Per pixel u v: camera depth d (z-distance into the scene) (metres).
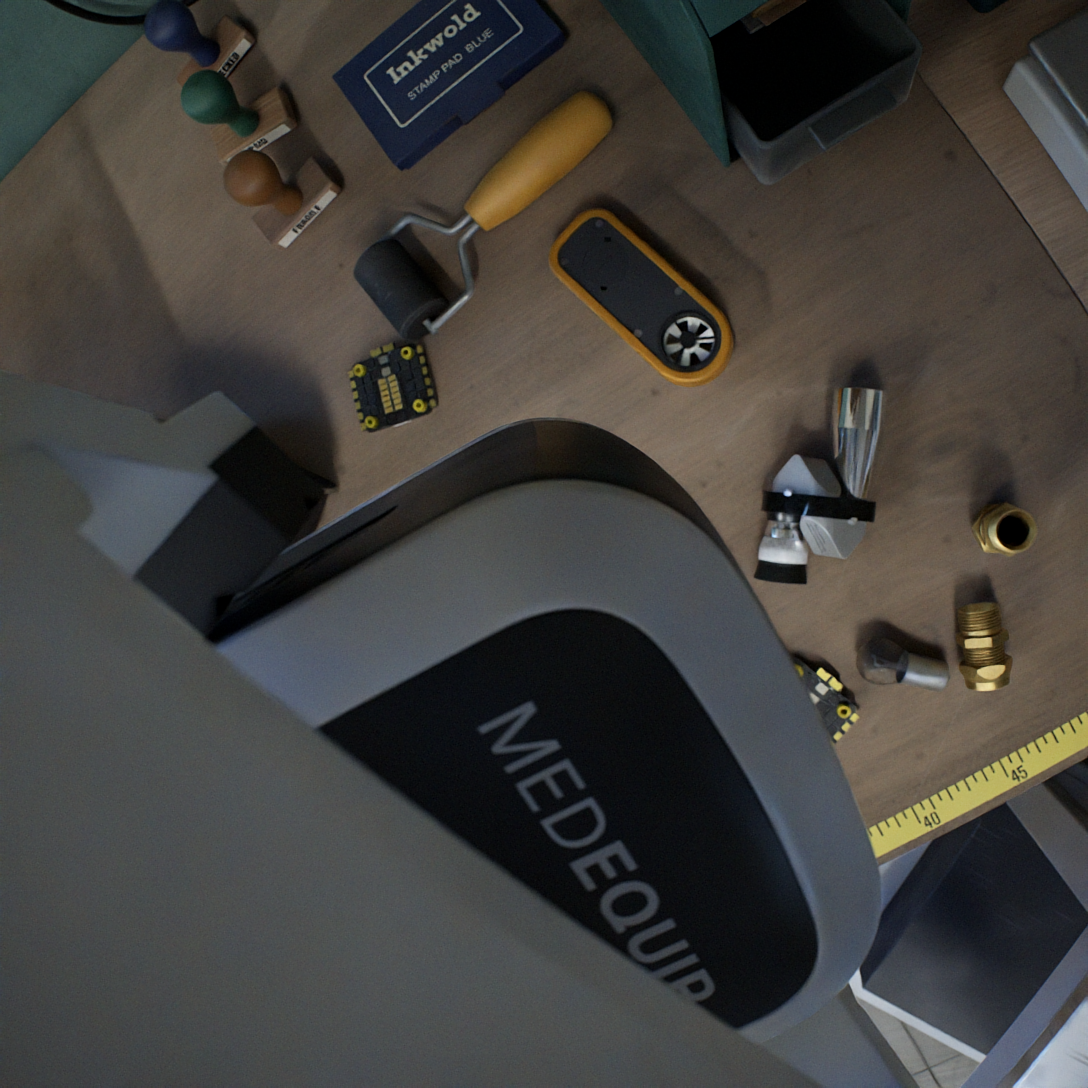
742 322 0.410
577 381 0.433
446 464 0.095
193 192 0.490
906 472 0.393
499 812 0.065
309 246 0.470
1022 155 0.368
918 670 0.381
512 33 0.414
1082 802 0.955
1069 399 0.371
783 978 0.071
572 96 0.400
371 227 0.459
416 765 0.064
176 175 0.493
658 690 0.063
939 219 0.381
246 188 0.406
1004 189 0.373
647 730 0.063
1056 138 0.342
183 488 0.062
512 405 0.443
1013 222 0.372
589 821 0.066
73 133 0.516
